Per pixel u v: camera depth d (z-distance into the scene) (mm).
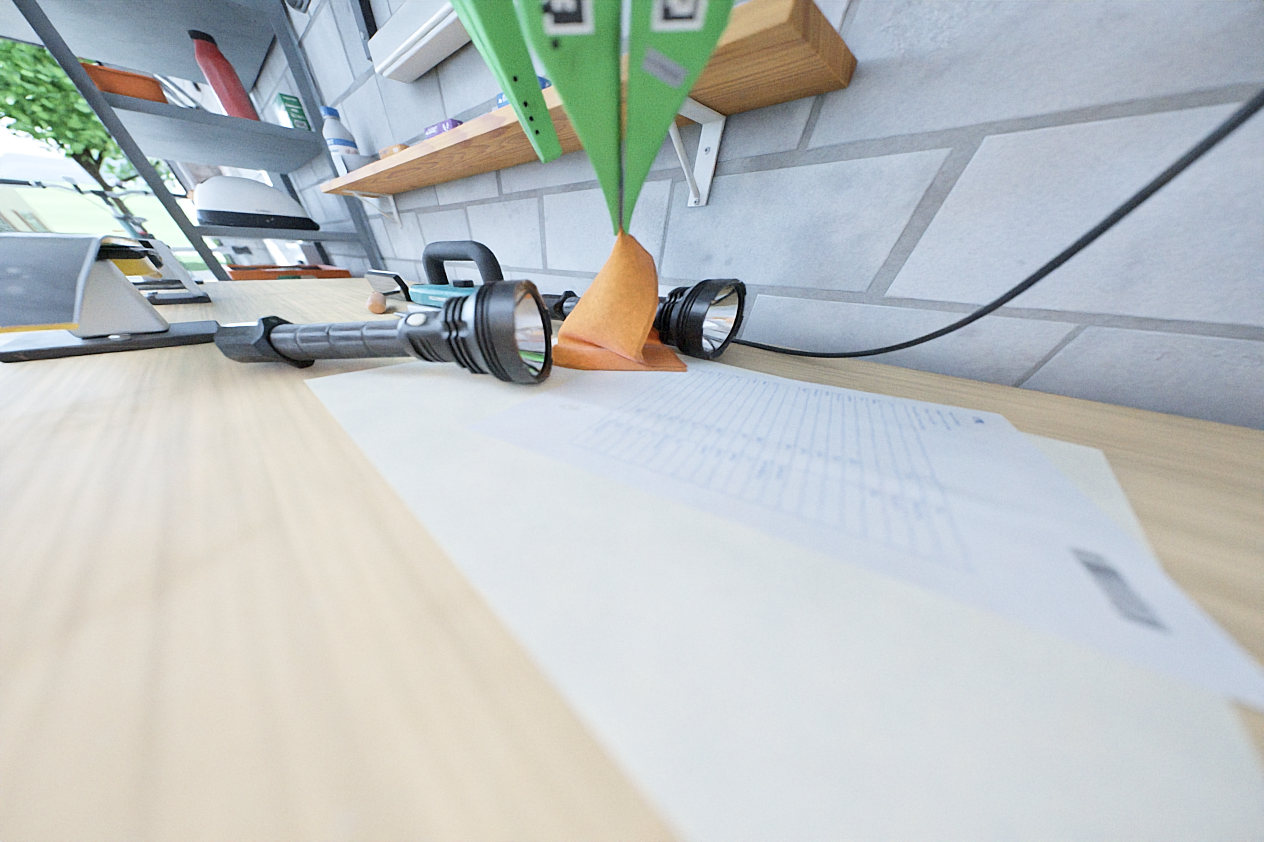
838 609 97
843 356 300
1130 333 239
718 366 308
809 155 307
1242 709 78
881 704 77
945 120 247
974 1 217
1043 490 150
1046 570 111
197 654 83
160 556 108
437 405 217
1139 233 219
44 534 115
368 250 1117
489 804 62
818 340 376
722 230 386
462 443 175
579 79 145
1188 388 235
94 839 57
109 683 77
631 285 257
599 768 66
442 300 418
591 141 173
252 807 61
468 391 240
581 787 64
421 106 629
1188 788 65
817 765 67
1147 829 60
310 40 774
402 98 655
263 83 1091
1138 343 239
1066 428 209
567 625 91
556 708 75
